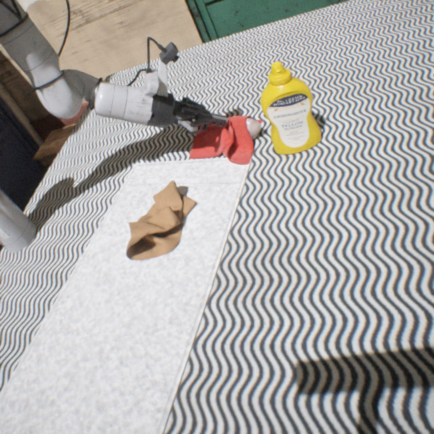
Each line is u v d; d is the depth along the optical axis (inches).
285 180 24.46
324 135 26.16
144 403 16.33
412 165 20.48
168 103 26.57
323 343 15.26
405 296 15.17
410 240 17.06
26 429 17.55
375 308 15.39
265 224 22.30
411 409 12.19
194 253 22.76
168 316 19.85
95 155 39.08
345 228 19.44
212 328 18.31
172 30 73.94
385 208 19.17
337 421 12.80
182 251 23.32
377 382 13.19
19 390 19.62
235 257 21.35
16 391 19.64
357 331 14.99
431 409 12.00
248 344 16.79
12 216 30.11
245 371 15.79
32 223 32.62
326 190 22.17
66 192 35.65
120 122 42.81
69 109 24.88
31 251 30.42
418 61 27.79
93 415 16.80
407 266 16.15
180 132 35.30
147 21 73.67
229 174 27.26
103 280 24.15
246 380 15.45
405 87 26.10
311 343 15.50
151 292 21.71
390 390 12.83
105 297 22.87
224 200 25.34
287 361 15.34
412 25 32.38
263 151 27.84
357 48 33.43
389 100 25.81
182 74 46.12
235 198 25.03
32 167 101.07
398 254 16.82
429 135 21.57
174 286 21.37
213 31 74.10
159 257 23.74
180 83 44.21
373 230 18.51
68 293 24.48
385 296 15.58
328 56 34.58
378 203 19.64
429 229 17.01
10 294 27.08
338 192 21.61
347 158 23.40
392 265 16.54
